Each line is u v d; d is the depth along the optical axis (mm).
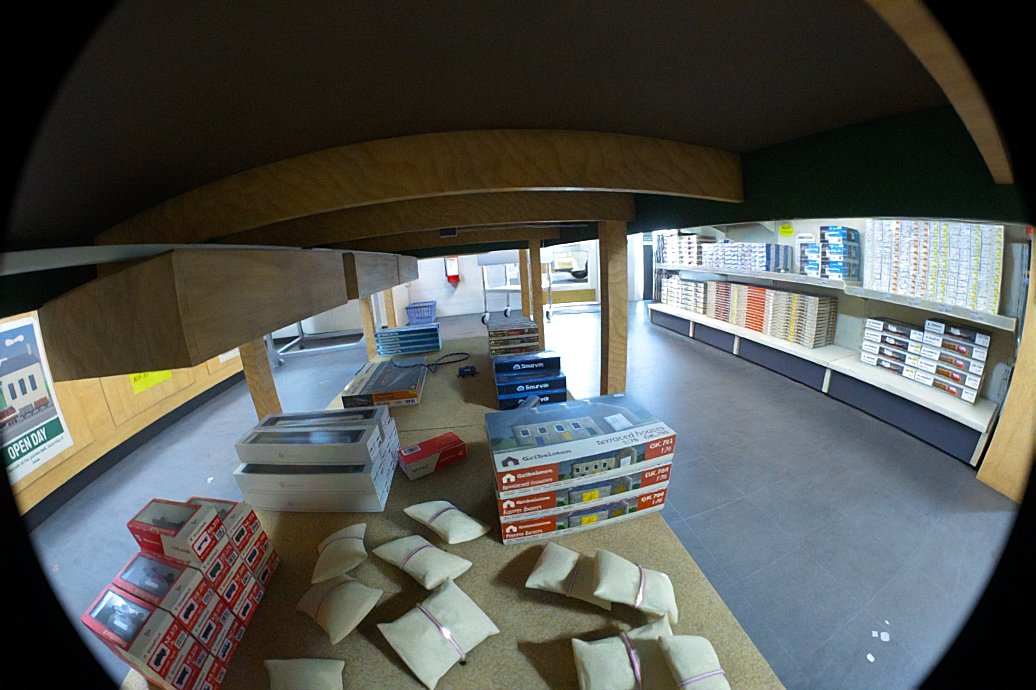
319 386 1808
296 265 489
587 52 201
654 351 2097
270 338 2162
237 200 331
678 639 236
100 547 372
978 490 325
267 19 104
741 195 433
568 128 374
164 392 1155
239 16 91
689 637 244
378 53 177
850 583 364
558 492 469
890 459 647
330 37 143
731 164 418
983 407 436
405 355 1660
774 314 1576
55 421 459
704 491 788
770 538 568
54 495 381
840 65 131
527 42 188
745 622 394
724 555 565
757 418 1110
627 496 498
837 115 209
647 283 4242
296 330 3128
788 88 195
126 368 224
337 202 360
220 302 294
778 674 270
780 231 1638
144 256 242
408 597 377
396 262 1273
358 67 188
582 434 518
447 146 364
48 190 100
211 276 277
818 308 1265
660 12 141
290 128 256
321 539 471
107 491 596
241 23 97
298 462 545
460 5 140
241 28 101
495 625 337
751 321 1776
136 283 208
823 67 144
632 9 142
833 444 828
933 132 119
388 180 364
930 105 108
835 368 1085
